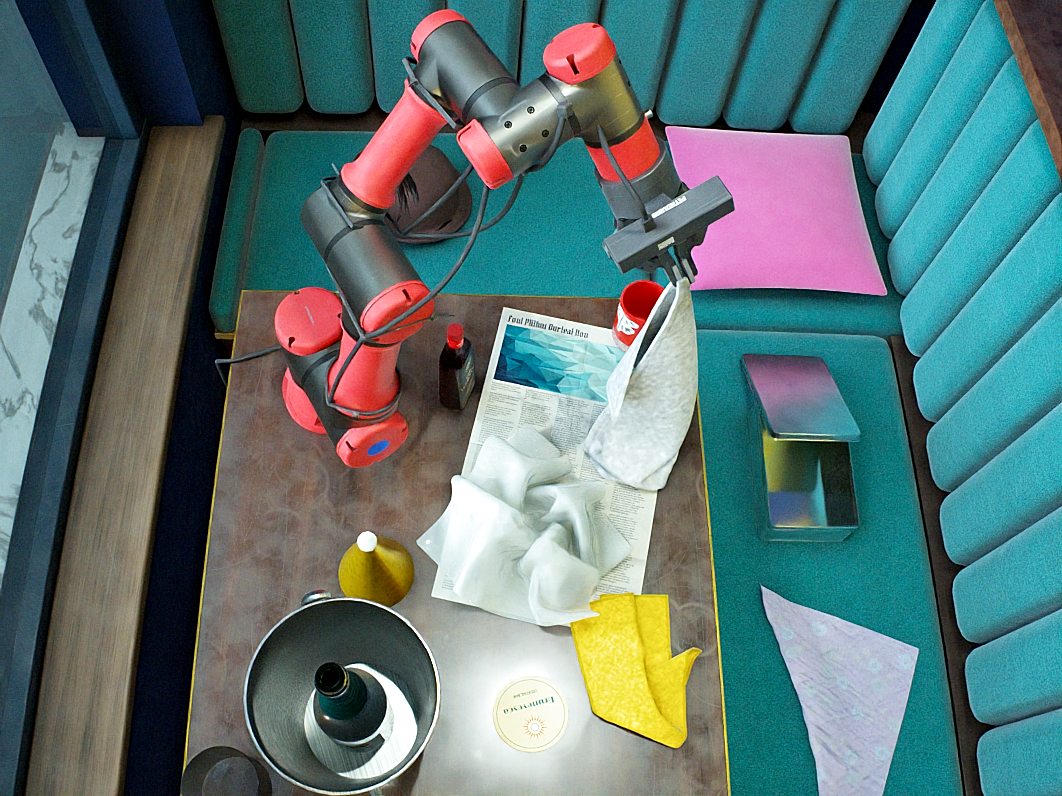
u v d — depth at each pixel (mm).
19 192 1233
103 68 1466
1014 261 1344
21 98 1218
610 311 1419
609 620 1211
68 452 1366
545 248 1800
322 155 1867
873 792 1405
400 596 1209
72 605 1296
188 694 1653
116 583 1315
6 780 1162
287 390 1279
